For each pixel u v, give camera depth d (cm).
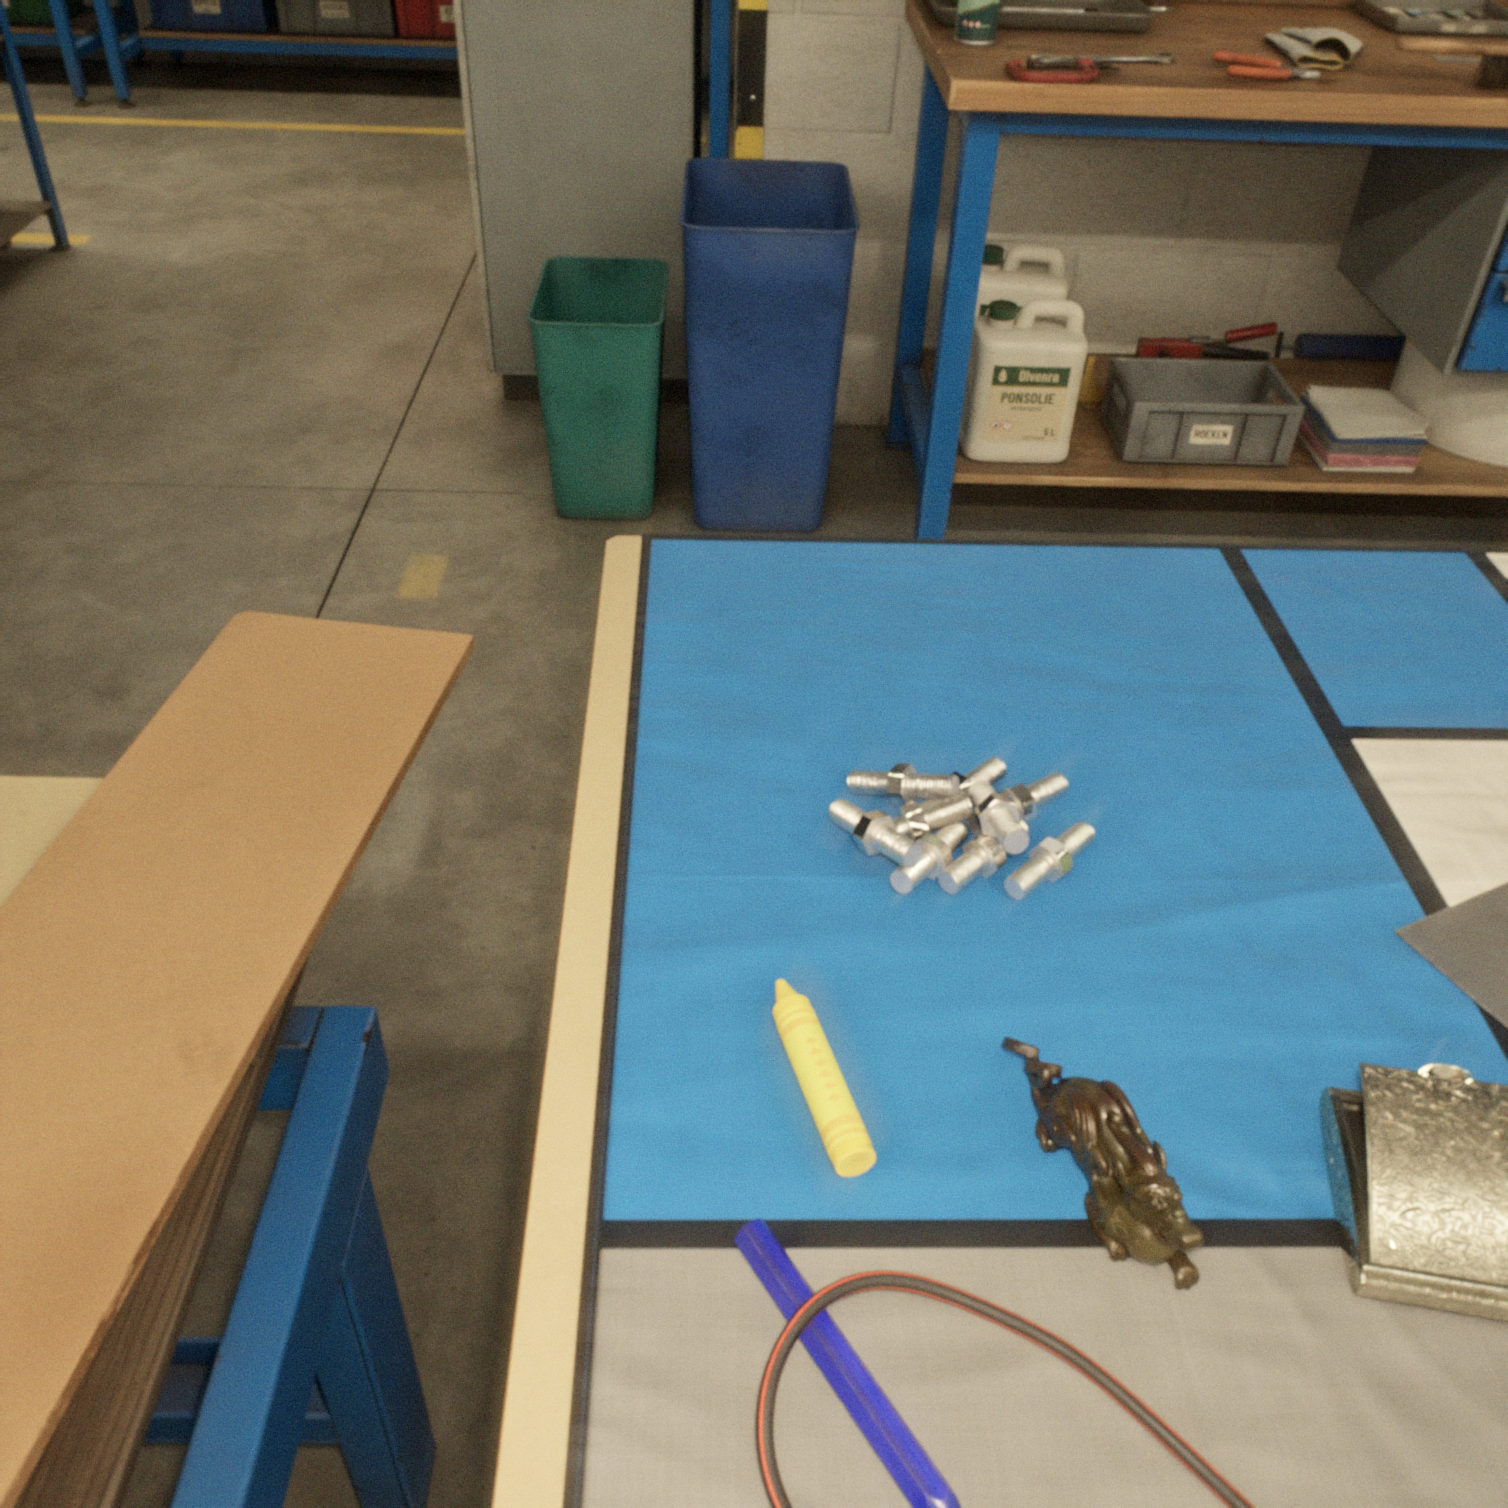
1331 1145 51.6
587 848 64.5
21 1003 80.3
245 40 490.7
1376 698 76.0
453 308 347.6
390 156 448.0
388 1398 108.1
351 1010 101.3
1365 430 243.3
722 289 232.3
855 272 280.9
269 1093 102.1
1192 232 276.4
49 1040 78.3
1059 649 78.8
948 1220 49.7
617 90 266.2
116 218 392.4
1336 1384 45.4
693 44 264.0
